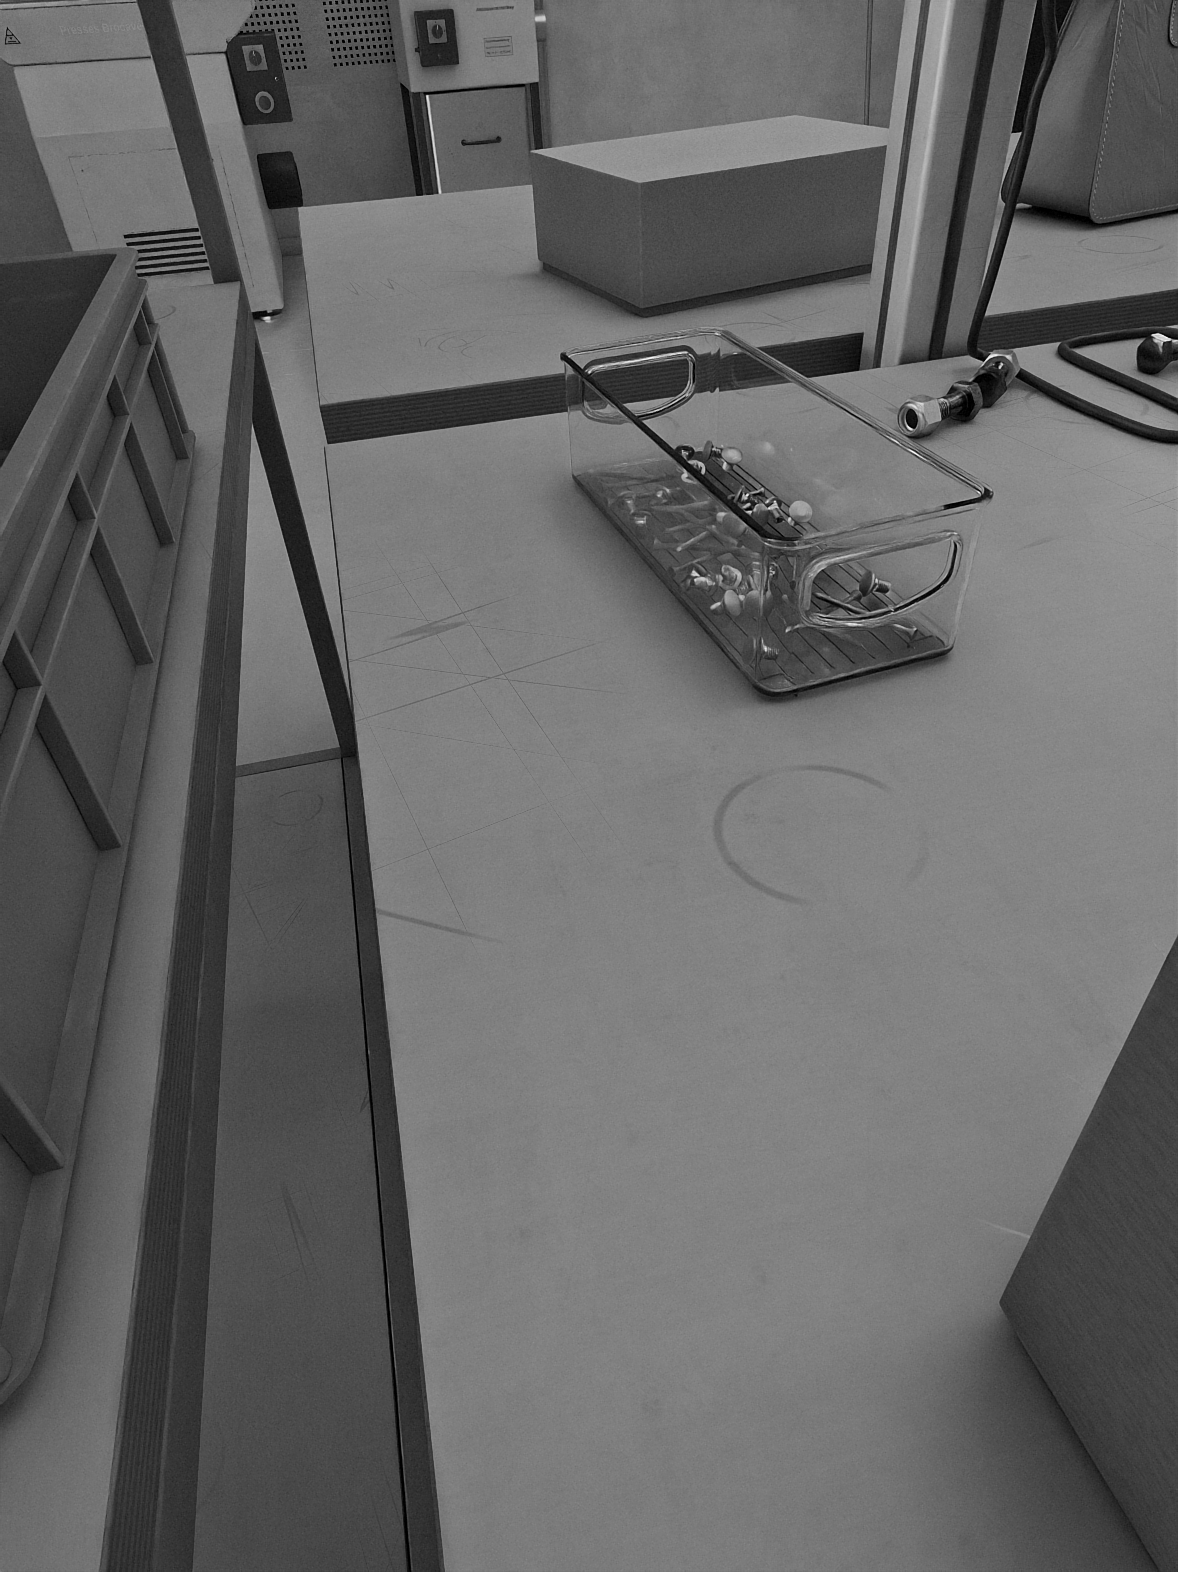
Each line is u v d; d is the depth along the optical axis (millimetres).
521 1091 275
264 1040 1047
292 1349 811
